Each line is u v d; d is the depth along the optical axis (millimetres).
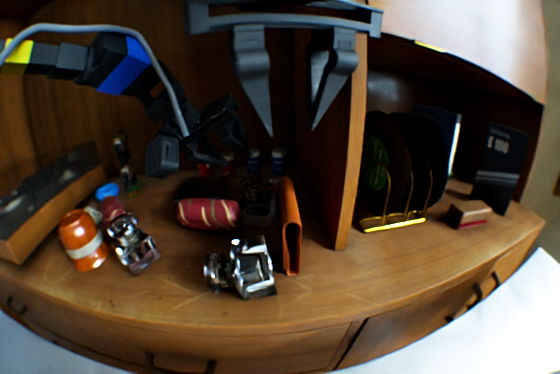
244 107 516
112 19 343
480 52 172
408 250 265
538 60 165
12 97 281
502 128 271
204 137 364
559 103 332
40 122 408
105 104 448
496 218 296
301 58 382
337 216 263
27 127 386
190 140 316
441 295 224
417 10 152
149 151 239
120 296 191
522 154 239
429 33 165
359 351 270
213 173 538
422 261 241
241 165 582
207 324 179
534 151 270
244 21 106
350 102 197
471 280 232
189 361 233
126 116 476
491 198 323
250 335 190
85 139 477
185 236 310
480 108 439
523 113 286
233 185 472
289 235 311
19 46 54
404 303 202
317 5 137
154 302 195
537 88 194
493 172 311
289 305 205
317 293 218
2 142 270
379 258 259
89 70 138
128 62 168
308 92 181
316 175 356
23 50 60
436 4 146
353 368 116
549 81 355
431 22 158
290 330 191
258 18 107
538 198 533
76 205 344
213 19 99
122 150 379
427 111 347
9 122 291
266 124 167
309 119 188
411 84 522
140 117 486
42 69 94
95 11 313
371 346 267
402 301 199
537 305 93
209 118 267
